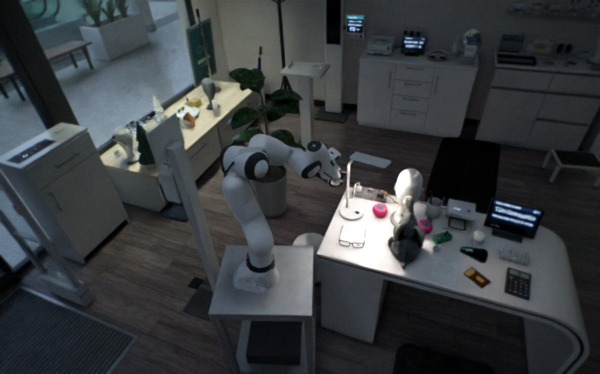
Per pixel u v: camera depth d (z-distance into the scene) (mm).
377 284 1882
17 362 2291
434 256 1823
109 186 2979
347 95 4685
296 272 1771
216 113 3833
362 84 4045
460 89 3668
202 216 2027
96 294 2678
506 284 1654
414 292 2531
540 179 3418
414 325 2336
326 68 3410
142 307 2567
